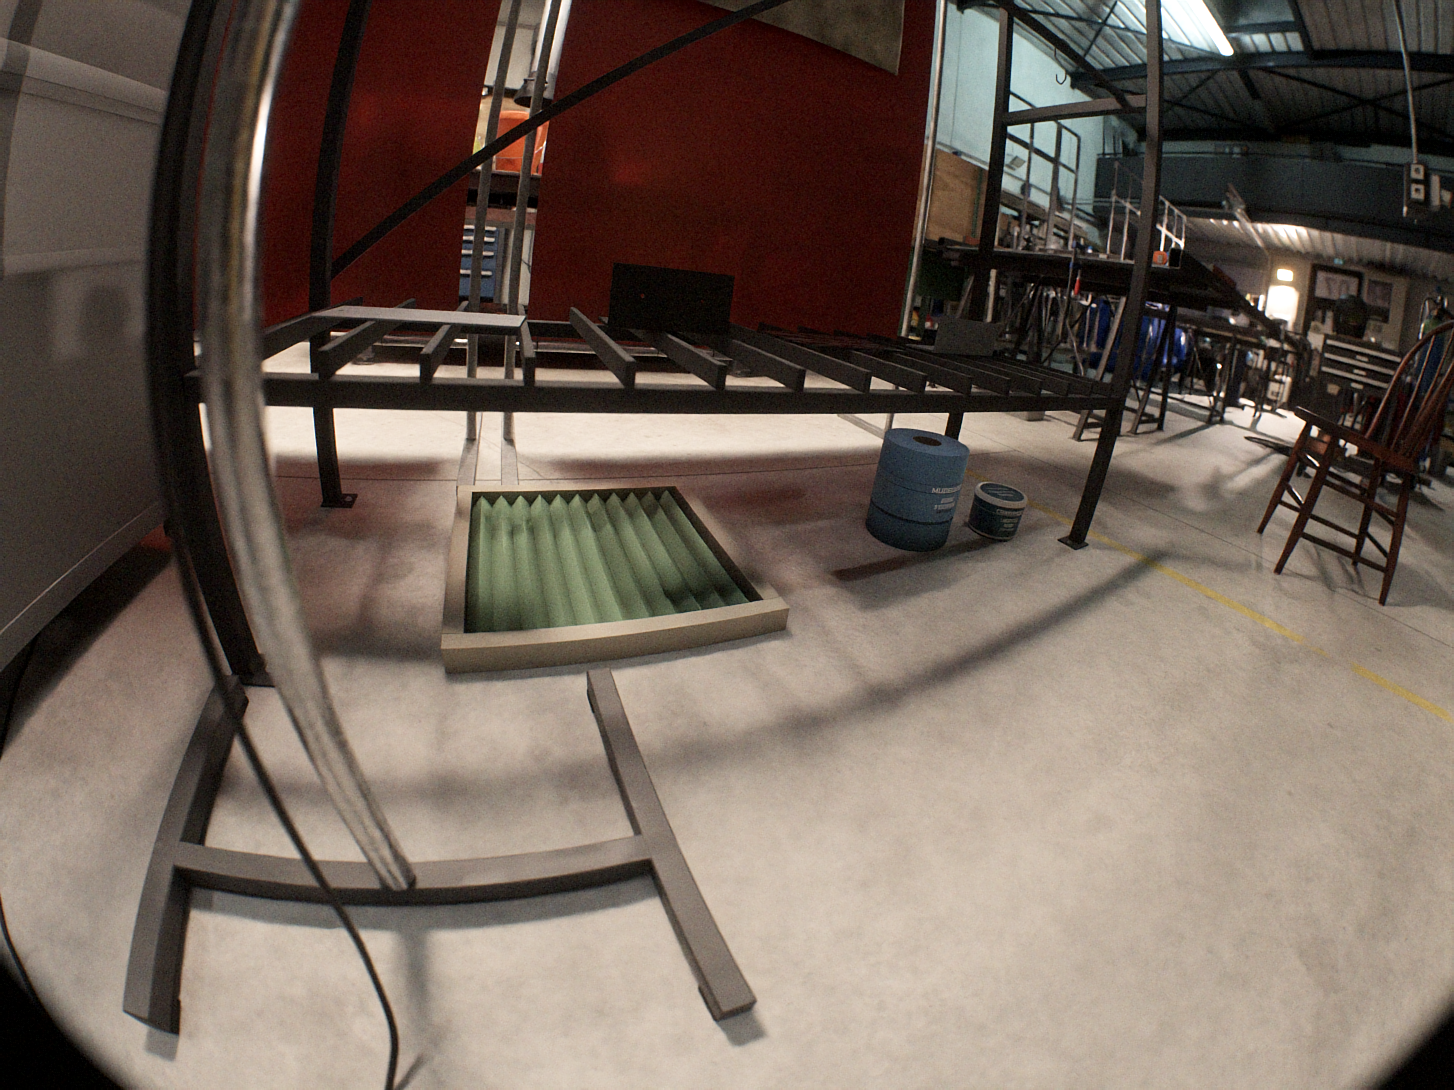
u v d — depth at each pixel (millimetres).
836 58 1455
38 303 247
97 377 366
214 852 179
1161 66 902
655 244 1372
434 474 1087
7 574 173
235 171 141
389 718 448
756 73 1365
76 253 303
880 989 244
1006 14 1289
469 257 3918
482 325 645
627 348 1402
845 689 645
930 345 1285
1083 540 1148
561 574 791
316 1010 117
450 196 1113
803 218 1544
